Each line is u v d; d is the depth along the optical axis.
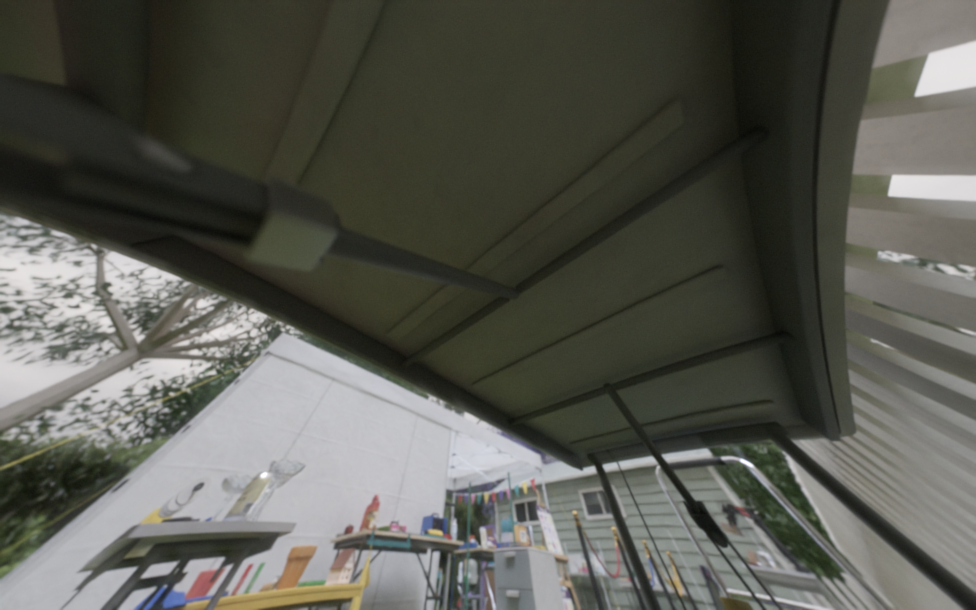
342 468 2.526
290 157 0.214
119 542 0.788
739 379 0.442
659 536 5.309
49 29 0.186
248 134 0.211
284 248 0.093
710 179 0.229
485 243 0.272
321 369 2.862
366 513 2.227
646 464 5.930
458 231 0.263
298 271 0.300
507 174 0.226
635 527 5.590
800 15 0.149
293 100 0.195
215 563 1.809
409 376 0.397
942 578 0.388
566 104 0.193
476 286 0.212
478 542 8.281
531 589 1.643
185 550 0.820
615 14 0.167
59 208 0.066
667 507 5.445
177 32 0.179
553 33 0.171
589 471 6.606
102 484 4.352
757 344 0.347
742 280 0.303
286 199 0.087
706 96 0.193
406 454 3.104
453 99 0.192
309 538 2.136
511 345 0.392
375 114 0.198
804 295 0.273
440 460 3.433
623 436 0.626
